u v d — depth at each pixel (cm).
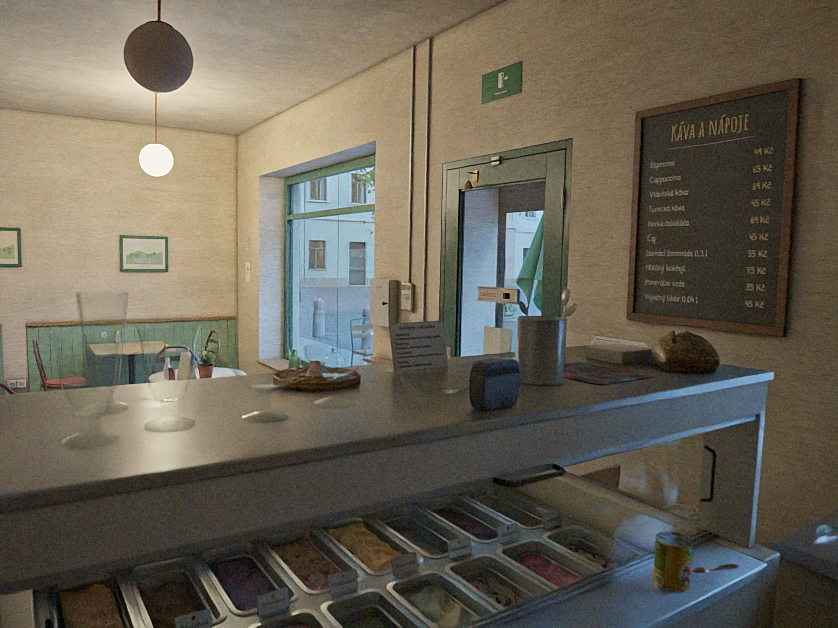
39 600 139.3
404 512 200.2
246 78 447.1
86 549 68.4
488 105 318.0
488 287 323.5
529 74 292.5
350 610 145.0
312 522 84.7
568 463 112.3
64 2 311.0
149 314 626.3
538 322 126.4
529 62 292.2
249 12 324.4
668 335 151.8
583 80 265.4
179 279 639.7
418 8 316.1
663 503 239.1
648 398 121.8
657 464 240.9
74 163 577.4
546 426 107.1
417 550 169.3
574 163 271.4
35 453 77.0
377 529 182.9
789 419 198.5
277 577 155.1
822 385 189.8
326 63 409.9
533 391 121.5
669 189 231.6
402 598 144.8
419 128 371.2
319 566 164.3
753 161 204.6
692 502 228.6
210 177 648.1
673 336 149.7
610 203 256.0
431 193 363.0
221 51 387.7
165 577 159.3
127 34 357.9
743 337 210.7
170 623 141.6
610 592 129.9
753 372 147.4
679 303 229.8
